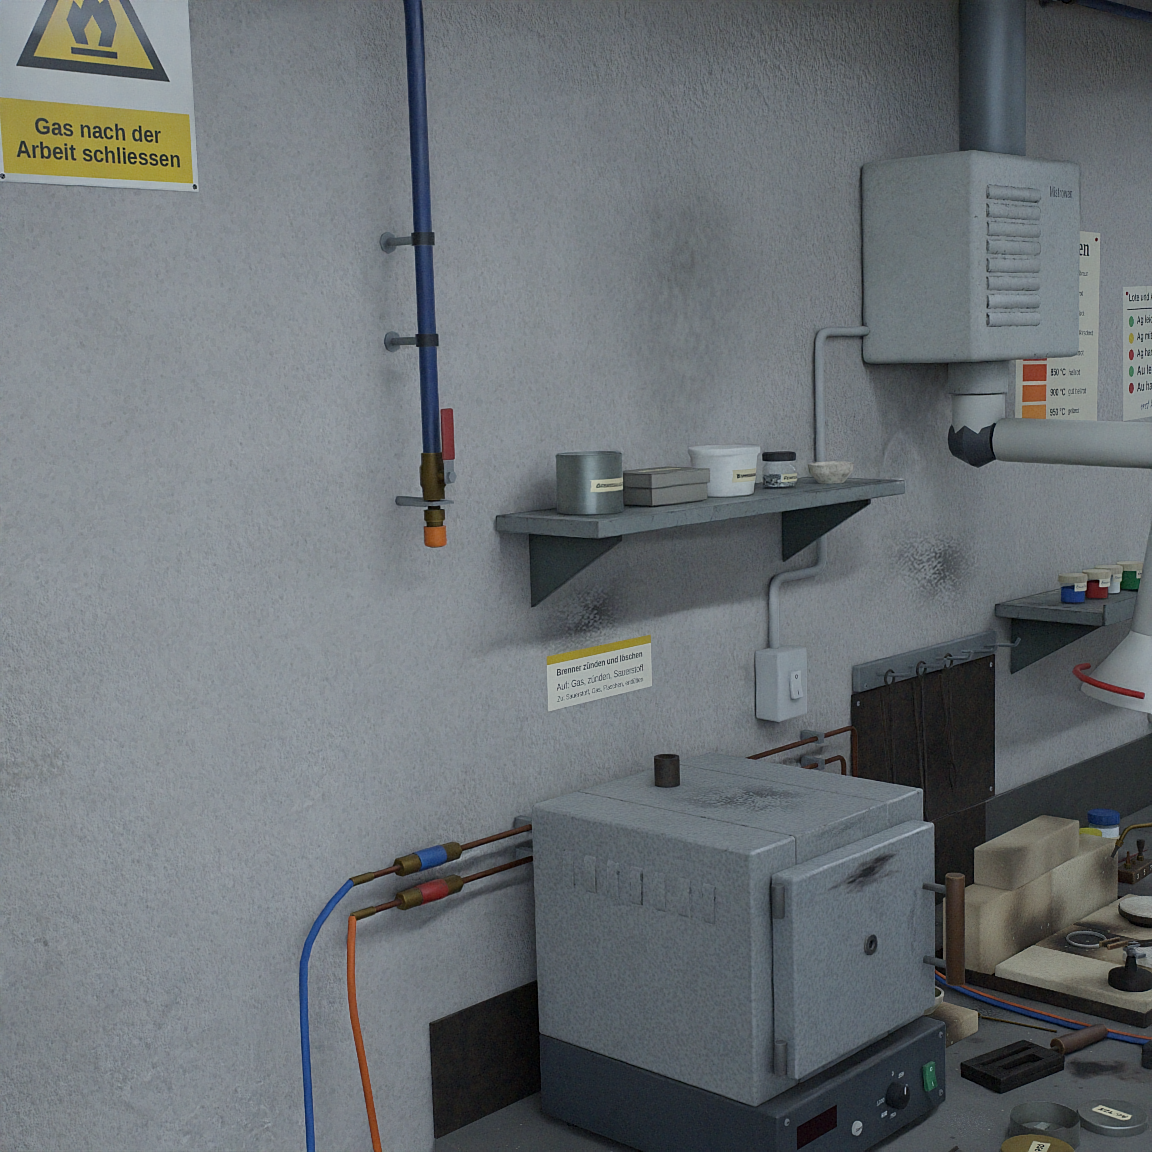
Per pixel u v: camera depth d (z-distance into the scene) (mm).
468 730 2092
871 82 2613
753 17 2398
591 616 2238
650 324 2284
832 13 2530
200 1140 1845
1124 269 3249
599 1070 2041
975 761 2959
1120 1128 2038
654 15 2249
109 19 1676
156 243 1733
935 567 2832
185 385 1769
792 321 2509
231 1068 1869
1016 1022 2380
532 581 2146
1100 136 3147
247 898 1869
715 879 1883
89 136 1669
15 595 1647
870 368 2662
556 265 2149
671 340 2317
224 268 1794
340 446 1920
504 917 2159
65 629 1688
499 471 2101
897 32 2654
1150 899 2711
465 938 2112
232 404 1812
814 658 2605
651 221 2272
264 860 1882
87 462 1693
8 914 1664
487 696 2112
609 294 2222
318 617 1914
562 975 2066
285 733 1892
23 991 1681
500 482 2103
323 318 1891
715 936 1893
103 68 1675
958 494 2873
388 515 1978
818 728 2625
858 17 2578
